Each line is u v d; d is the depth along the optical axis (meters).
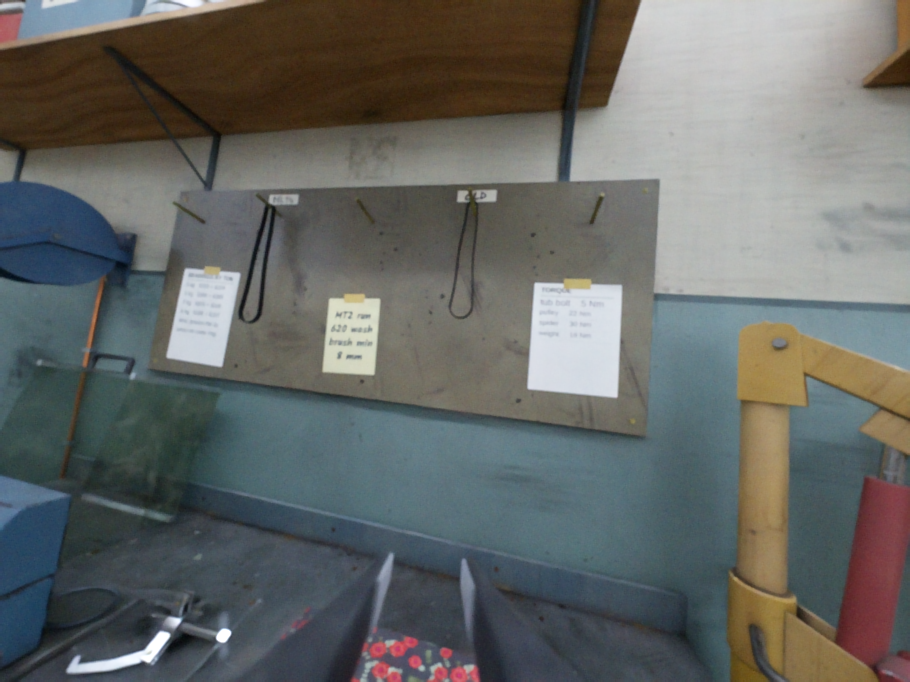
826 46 0.645
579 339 0.670
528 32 0.586
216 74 0.749
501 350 0.702
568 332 0.676
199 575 0.587
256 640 0.469
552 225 0.708
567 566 0.643
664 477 0.624
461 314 0.731
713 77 0.685
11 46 0.735
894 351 0.569
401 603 0.571
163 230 0.978
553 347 0.679
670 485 0.620
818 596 0.555
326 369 0.788
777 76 0.658
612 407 0.643
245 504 0.779
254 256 0.819
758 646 0.428
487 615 0.068
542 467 0.673
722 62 0.684
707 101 0.682
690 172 0.674
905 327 0.570
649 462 0.632
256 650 0.453
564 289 0.687
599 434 0.657
